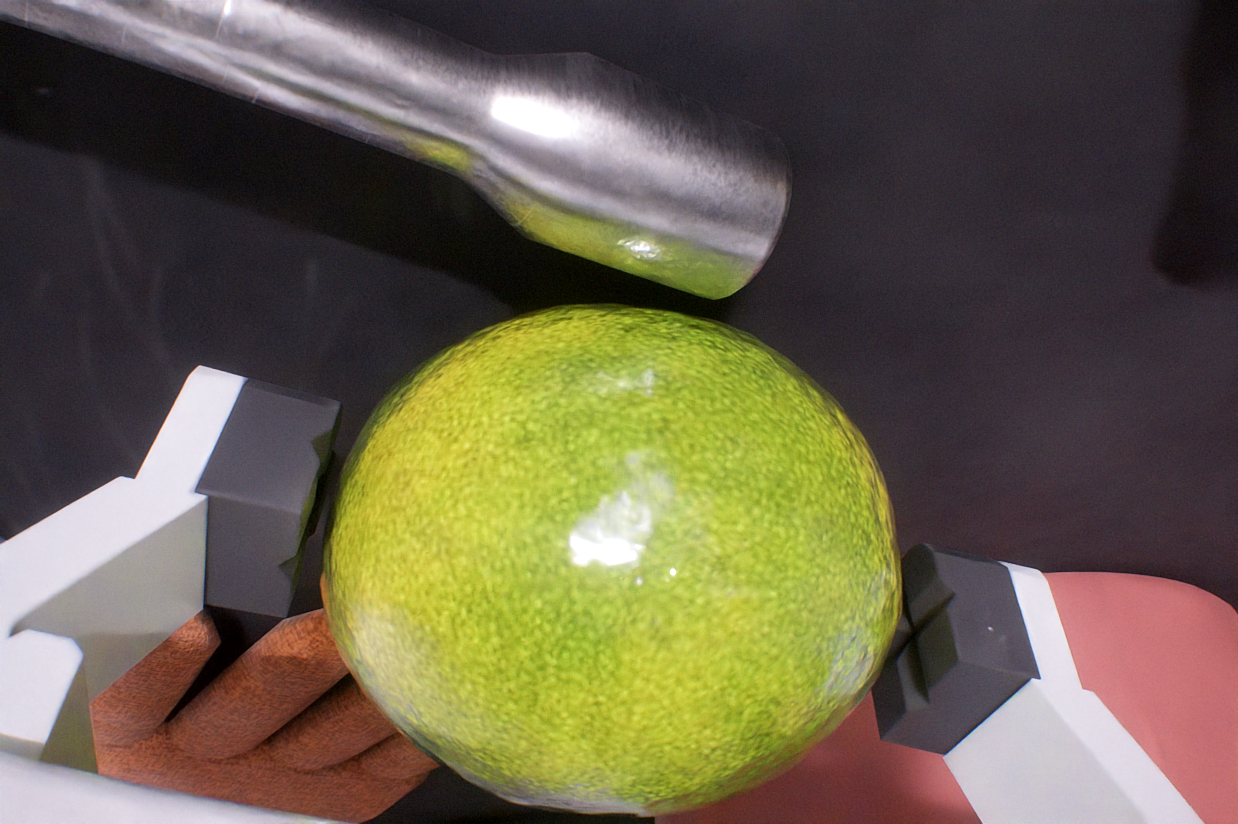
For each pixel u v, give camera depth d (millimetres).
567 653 88
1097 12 97
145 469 90
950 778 182
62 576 80
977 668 104
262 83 82
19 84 94
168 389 135
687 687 89
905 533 188
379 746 247
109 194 107
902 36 98
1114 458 170
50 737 71
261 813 66
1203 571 214
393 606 94
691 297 127
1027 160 112
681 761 94
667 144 91
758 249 97
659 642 87
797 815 193
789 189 97
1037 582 115
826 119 105
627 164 90
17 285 117
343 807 269
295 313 124
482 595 88
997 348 141
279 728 224
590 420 91
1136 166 114
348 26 82
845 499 97
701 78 100
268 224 112
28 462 147
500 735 93
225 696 205
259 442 96
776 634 90
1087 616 196
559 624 87
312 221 112
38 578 79
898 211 117
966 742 113
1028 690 105
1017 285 130
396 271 119
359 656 100
